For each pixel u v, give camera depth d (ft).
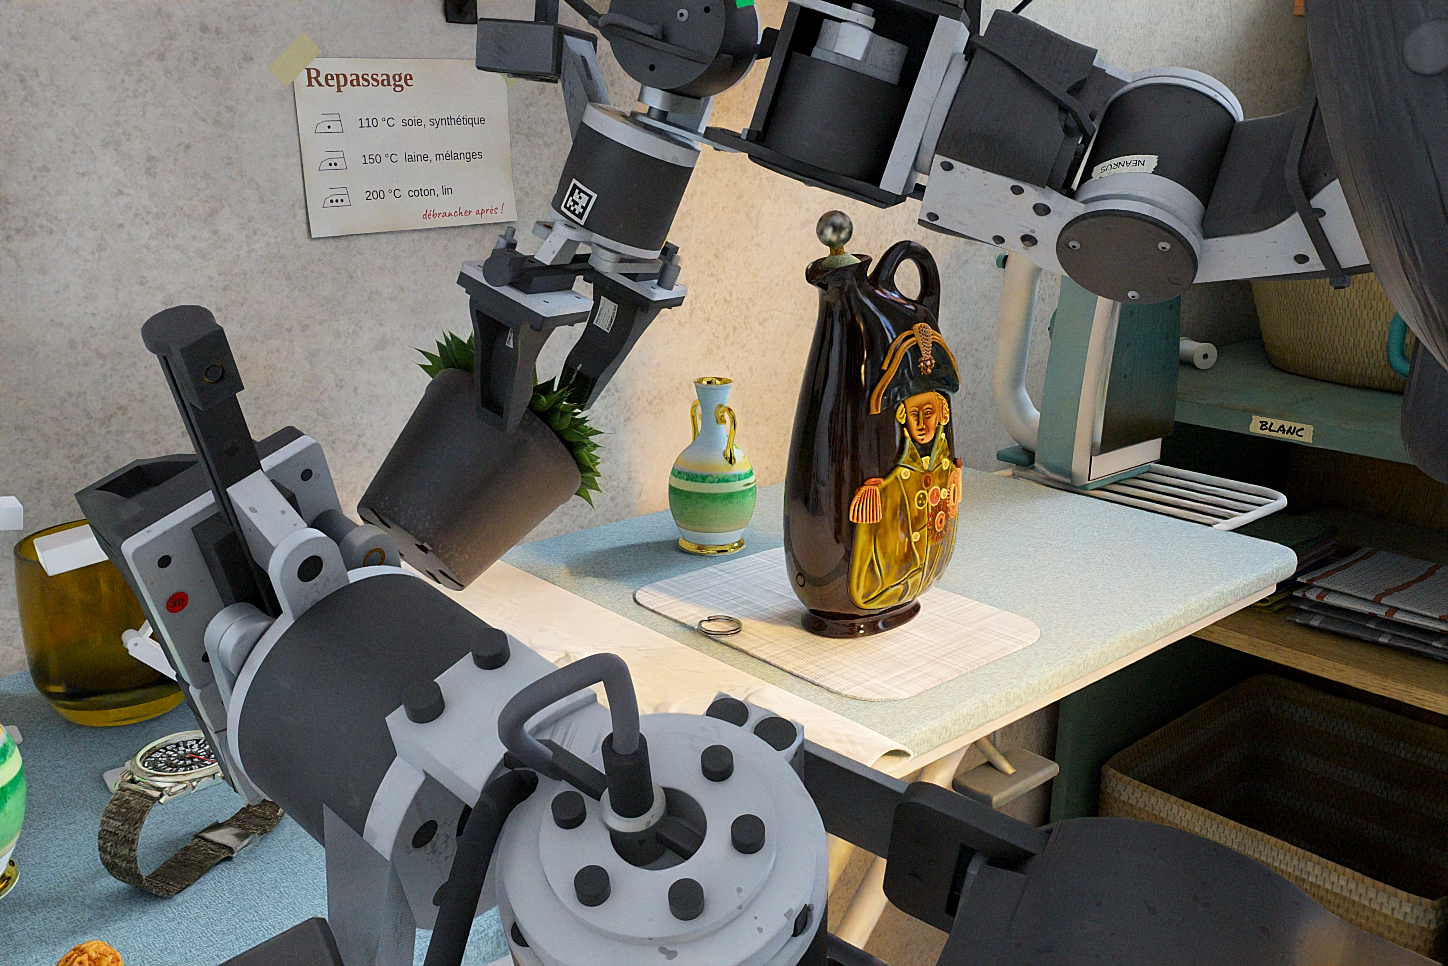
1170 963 0.633
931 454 2.230
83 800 1.716
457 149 2.709
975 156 1.645
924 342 2.191
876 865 2.865
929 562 2.286
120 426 2.365
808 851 0.668
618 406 3.156
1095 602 2.488
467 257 2.783
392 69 2.575
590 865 0.647
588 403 2.159
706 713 0.769
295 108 2.462
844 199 3.548
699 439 2.723
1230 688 5.509
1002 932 0.683
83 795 1.729
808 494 2.181
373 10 2.526
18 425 2.248
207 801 1.717
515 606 2.407
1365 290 4.142
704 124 1.969
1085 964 0.643
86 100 2.213
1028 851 0.724
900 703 2.036
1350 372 4.289
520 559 2.701
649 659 2.171
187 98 2.325
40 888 1.517
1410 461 3.611
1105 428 3.269
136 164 2.289
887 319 2.159
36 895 1.503
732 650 2.238
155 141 2.303
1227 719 5.531
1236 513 3.201
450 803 0.779
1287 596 4.510
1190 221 1.620
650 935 0.626
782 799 0.694
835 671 2.141
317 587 0.843
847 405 2.140
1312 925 0.655
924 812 0.752
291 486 0.903
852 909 2.839
